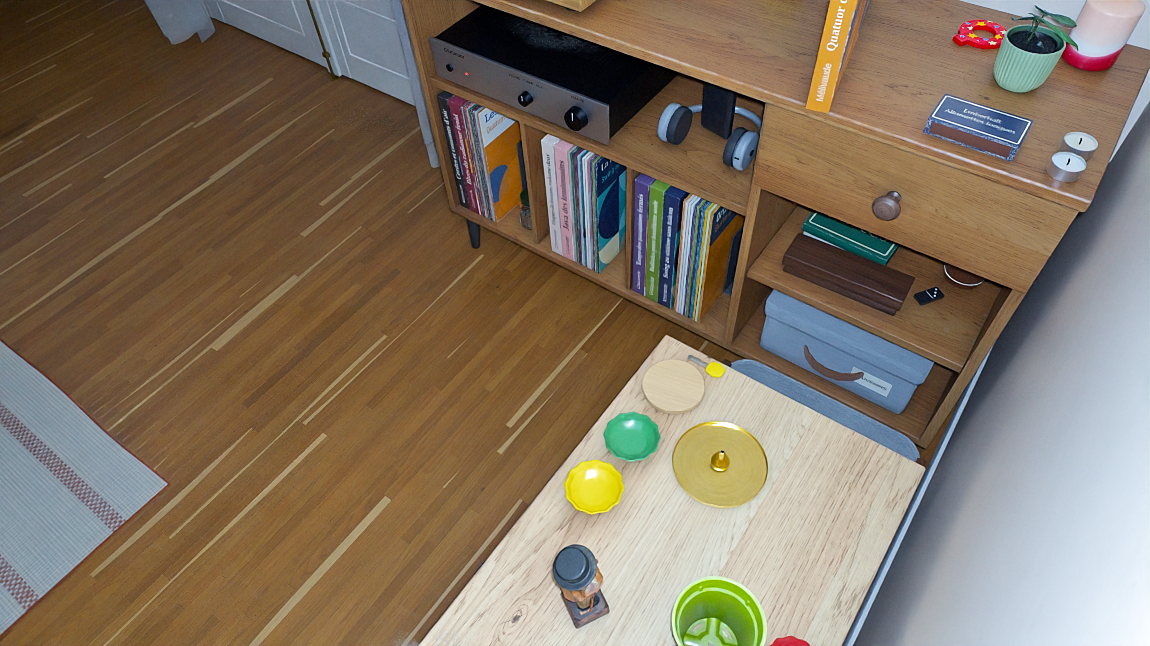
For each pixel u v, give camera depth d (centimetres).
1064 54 106.9
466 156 170.3
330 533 150.6
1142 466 38.2
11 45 276.2
